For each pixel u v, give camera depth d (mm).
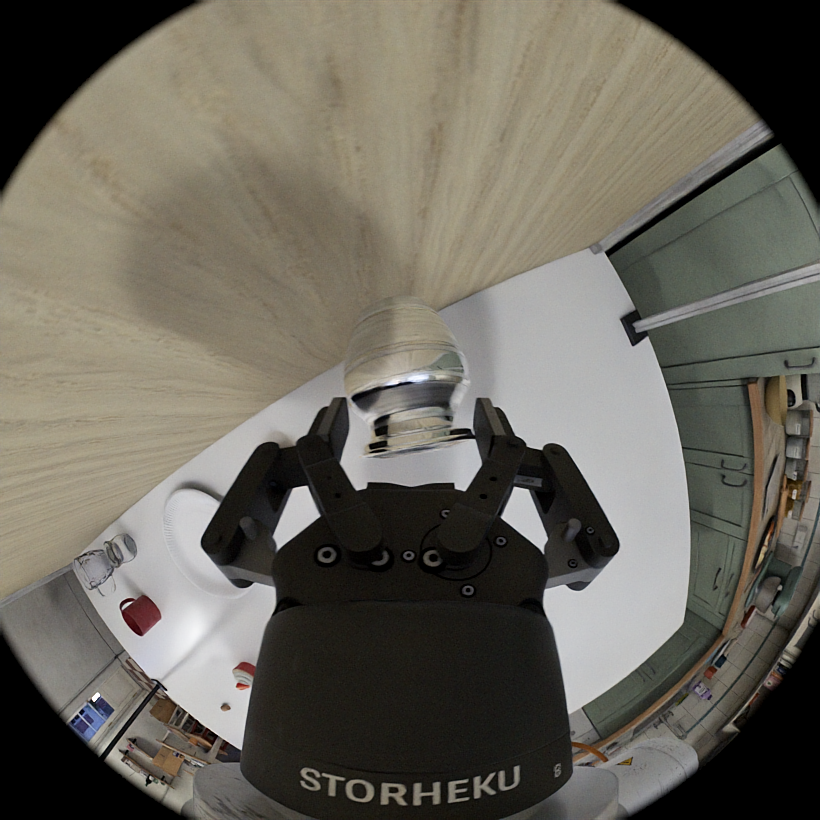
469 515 79
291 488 122
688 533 473
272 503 114
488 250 272
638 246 660
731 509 578
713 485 688
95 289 57
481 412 146
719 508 656
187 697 422
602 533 76
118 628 410
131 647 412
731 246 301
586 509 85
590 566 73
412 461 440
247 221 92
